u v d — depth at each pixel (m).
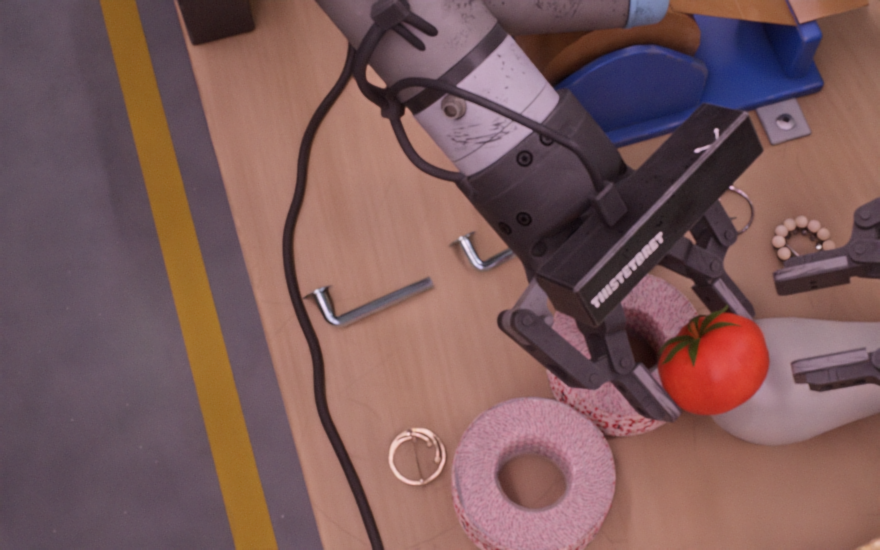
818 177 0.897
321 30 0.942
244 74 0.929
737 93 0.908
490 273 0.871
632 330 0.851
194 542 1.668
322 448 0.827
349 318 0.851
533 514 0.769
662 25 0.813
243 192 0.894
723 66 0.916
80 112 1.902
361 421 0.833
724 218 0.710
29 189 1.856
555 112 0.649
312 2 0.951
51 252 1.819
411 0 0.629
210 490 1.693
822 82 0.911
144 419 1.729
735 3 0.843
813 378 0.668
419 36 0.633
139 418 1.729
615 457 0.824
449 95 0.643
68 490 1.693
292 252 0.877
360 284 0.868
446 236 0.881
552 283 0.601
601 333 0.685
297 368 0.846
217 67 0.931
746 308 0.719
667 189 0.608
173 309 1.787
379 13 0.618
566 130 0.651
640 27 0.807
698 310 0.860
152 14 1.964
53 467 1.705
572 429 0.789
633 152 0.904
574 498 0.773
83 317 1.783
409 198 0.892
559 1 0.719
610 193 0.601
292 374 0.845
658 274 0.870
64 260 1.814
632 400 0.702
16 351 1.765
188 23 0.910
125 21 1.959
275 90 0.924
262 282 0.869
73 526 1.676
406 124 0.913
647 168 0.627
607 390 0.797
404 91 0.652
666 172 0.618
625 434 0.821
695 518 0.809
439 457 0.819
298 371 0.846
